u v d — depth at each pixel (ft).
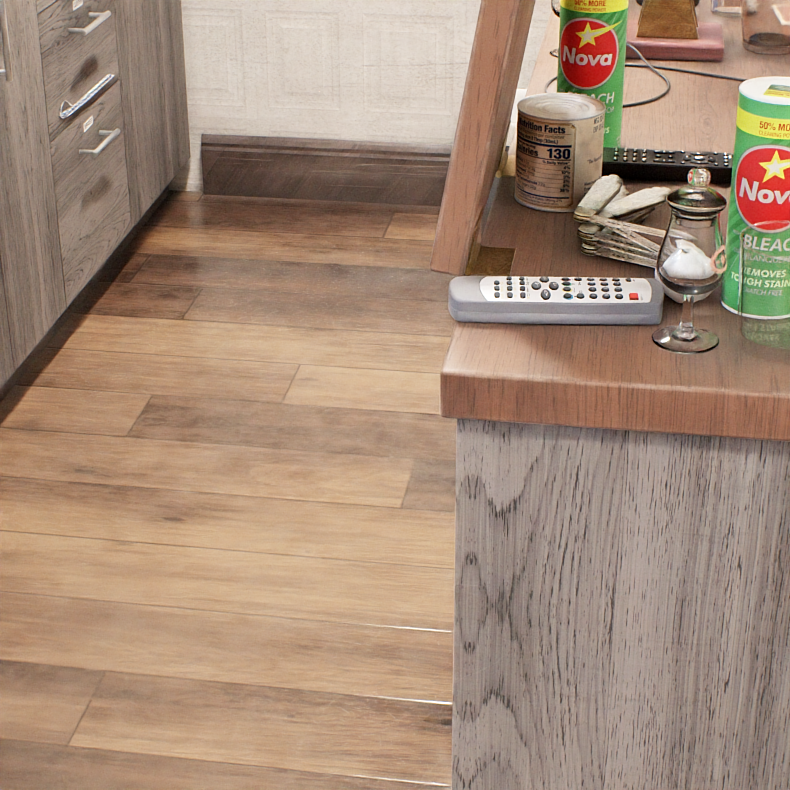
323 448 10.117
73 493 9.651
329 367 11.114
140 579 8.841
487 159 4.345
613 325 4.255
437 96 13.451
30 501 9.572
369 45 13.348
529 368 4.036
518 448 4.131
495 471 4.172
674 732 4.450
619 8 5.189
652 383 3.960
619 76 5.304
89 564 8.974
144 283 12.405
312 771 7.441
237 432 10.306
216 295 12.196
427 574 8.869
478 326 4.254
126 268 12.667
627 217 4.787
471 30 13.157
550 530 4.224
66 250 11.099
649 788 4.550
